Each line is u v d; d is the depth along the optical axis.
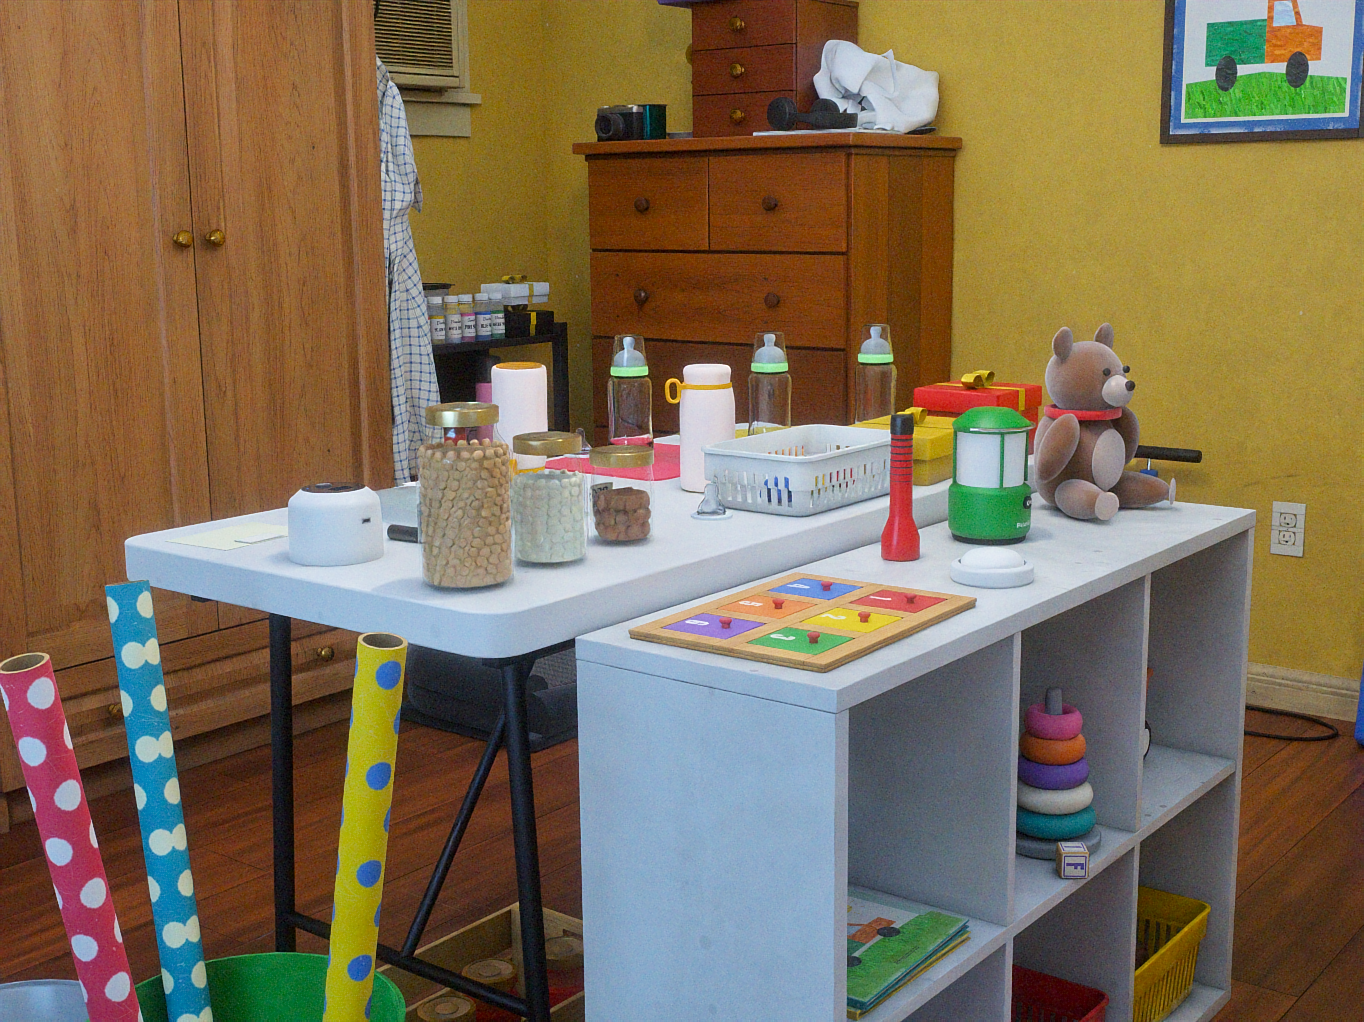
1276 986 2.386
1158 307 3.711
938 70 3.953
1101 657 2.004
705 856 1.551
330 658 3.518
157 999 1.639
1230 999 2.349
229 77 3.211
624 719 1.588
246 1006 1.689
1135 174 3.696
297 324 3.398
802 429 2.223
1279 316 3.550
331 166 3.424
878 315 3.751
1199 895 2.330
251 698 3.405
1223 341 3.632
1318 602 3.592
